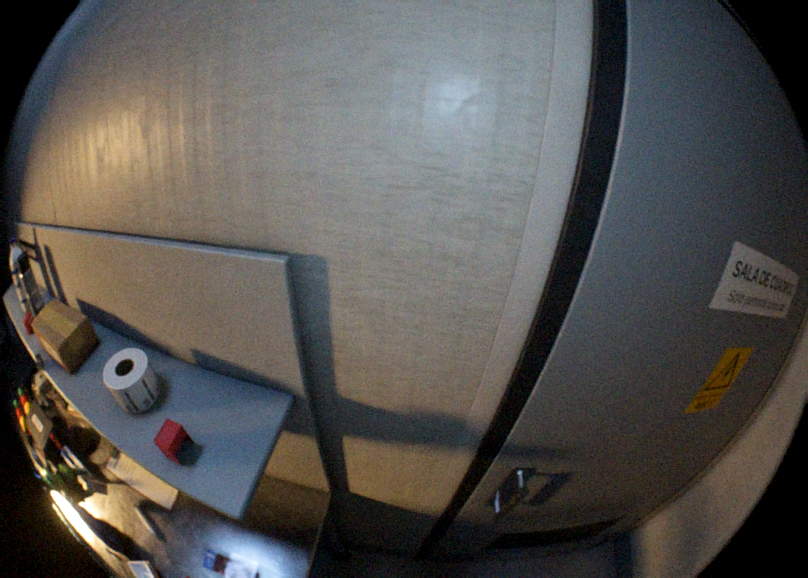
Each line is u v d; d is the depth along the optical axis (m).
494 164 0.299
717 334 0.337
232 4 0.232
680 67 0.192
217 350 0.452
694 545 0.402
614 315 0.346
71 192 0.378
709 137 0.219
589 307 0.345
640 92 0.222
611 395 0.414
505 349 0.404
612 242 0.304
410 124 0.291
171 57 0.262
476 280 0.363
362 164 0.316
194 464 0.322
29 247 0.478
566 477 0.553
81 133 0.314
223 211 0.360
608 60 0.217
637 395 0.411
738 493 0.343
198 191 0.351
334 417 0.530
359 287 0.388
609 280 0.325
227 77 0.278
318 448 0.554
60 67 0.221
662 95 0.216
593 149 0.264
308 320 0.424
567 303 0.349
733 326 0.325
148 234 0.395
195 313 0.420
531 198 0.310
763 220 0.235
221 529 0.508
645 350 0.366
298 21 0.246
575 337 0.368
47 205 0.407
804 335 0.271
